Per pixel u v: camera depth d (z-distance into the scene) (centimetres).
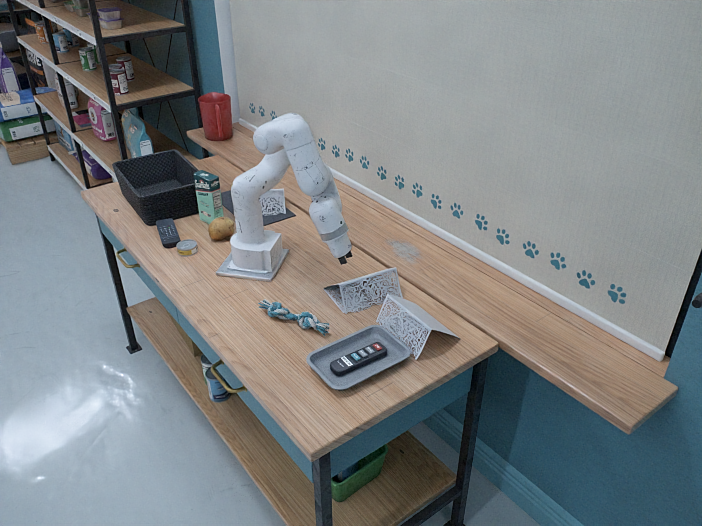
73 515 201.6
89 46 336.4
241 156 259.6
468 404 167.0
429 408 154.8
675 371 141.5
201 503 205.3
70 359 267.0
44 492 209.2
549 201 161.3
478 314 165.7
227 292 174.5
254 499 206.5
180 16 297.1
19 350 272.2
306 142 152.2
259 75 264.1
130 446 226.0
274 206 218.5
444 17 169.8
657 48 126.1
